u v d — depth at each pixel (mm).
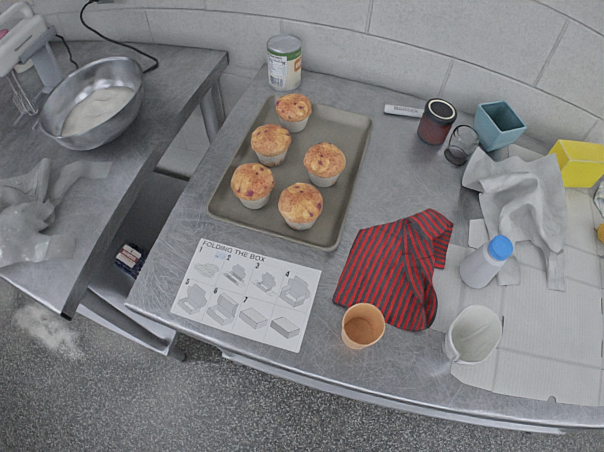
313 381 1095
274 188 670
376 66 804
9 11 522
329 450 1192
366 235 608
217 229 625
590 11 476
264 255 605
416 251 604
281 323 549
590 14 481
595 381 494
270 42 734
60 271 558
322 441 1209
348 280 573
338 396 1298
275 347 531
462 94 787
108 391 1241
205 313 551
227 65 903
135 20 845
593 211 683
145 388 1265
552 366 514
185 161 1413
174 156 1404
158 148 718
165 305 553
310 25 756
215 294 567
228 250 606
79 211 621
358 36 747
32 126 740
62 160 683
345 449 1195
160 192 1422
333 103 794
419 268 588
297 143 726
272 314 556
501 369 515
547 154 694
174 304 555
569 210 679
